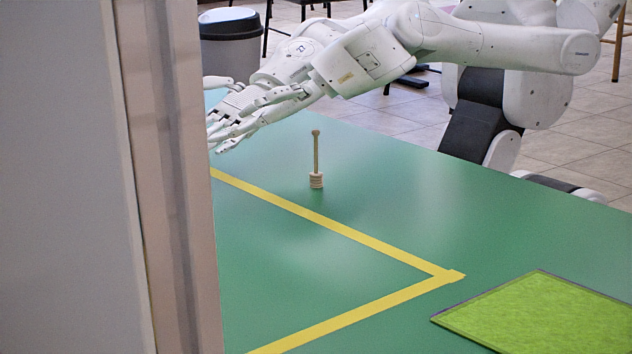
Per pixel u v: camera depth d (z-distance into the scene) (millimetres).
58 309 536
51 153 461
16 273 574
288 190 1346
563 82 1723
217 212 1271
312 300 1031
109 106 392
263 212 1269
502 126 1730
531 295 1029
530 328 961
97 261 464
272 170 1425
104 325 487
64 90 422
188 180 431
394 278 1079
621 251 1142
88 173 434
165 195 428
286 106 1227
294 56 1421
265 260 1128
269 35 5395
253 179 1389
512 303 1012
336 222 1234
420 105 4004
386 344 941
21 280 571
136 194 417
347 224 1228
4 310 623
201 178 436
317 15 5960
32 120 465
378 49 1207
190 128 420
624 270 1093
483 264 1112
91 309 494
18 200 523
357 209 1276
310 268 1106
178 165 429
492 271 1094
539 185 1355
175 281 463
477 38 1304
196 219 444
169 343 464
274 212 1269
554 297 1024
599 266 1104
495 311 996
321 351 930
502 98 1698
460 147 1763
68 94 420
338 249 1155
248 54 3902
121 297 456
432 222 1231
